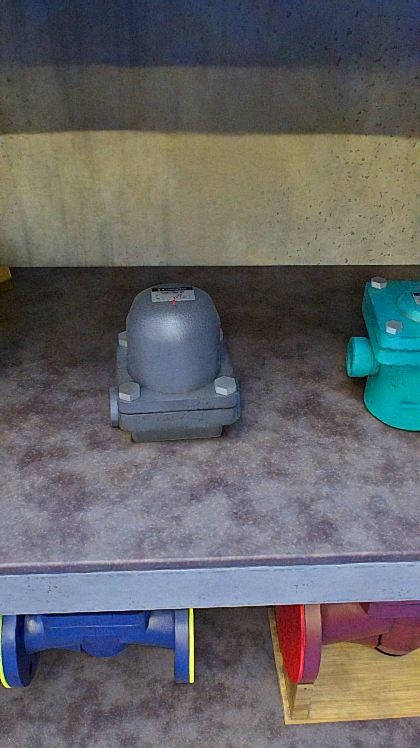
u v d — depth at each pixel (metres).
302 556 0.494
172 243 0.880
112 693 0.908
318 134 0.805
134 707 0.893
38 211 0.844
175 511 0.527
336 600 0.529
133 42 0.732
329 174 0.836
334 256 0.905
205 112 0.782
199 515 0.524
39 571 0.486
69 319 0.766
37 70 0.744
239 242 0.885
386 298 0.589
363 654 0.950
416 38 0.746
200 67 0.752
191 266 0.885
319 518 0.524
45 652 0.956
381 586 0.521
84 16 0.715
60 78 0.751
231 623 1.000
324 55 0.751
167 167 0.819
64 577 0.492
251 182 0.836
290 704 0.873
